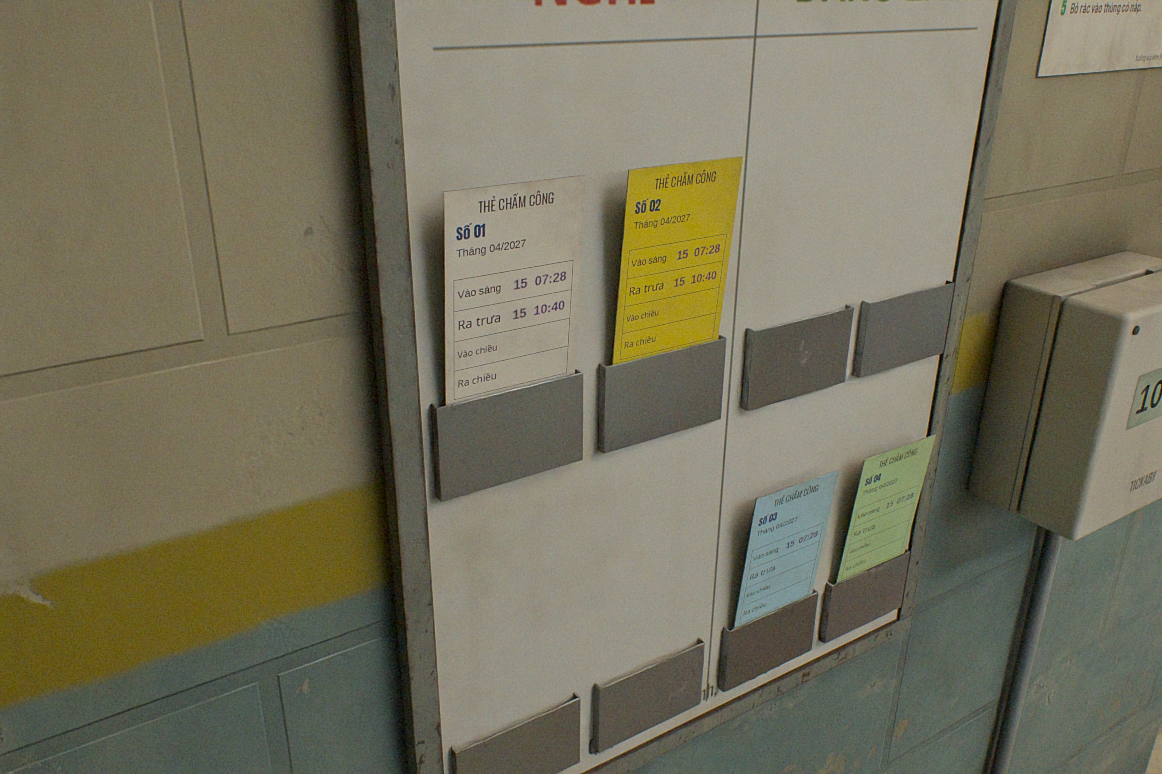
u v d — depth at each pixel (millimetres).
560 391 582
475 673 632
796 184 643
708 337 637
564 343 571
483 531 596
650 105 557
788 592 781
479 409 554
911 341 758
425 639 596
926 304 752
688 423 652
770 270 656
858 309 721
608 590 675
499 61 497
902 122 679
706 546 717
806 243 667
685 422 650
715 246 604
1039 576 1042
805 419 730
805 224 660
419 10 466
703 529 709
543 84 515
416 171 492
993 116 728
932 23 662
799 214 654
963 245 761
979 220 762
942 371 804
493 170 516
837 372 720
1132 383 796
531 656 655
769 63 595
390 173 482
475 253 511
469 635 618
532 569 629
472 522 589
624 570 677
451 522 580
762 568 745
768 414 705
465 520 585
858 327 728
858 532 801
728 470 702
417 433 542
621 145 556
